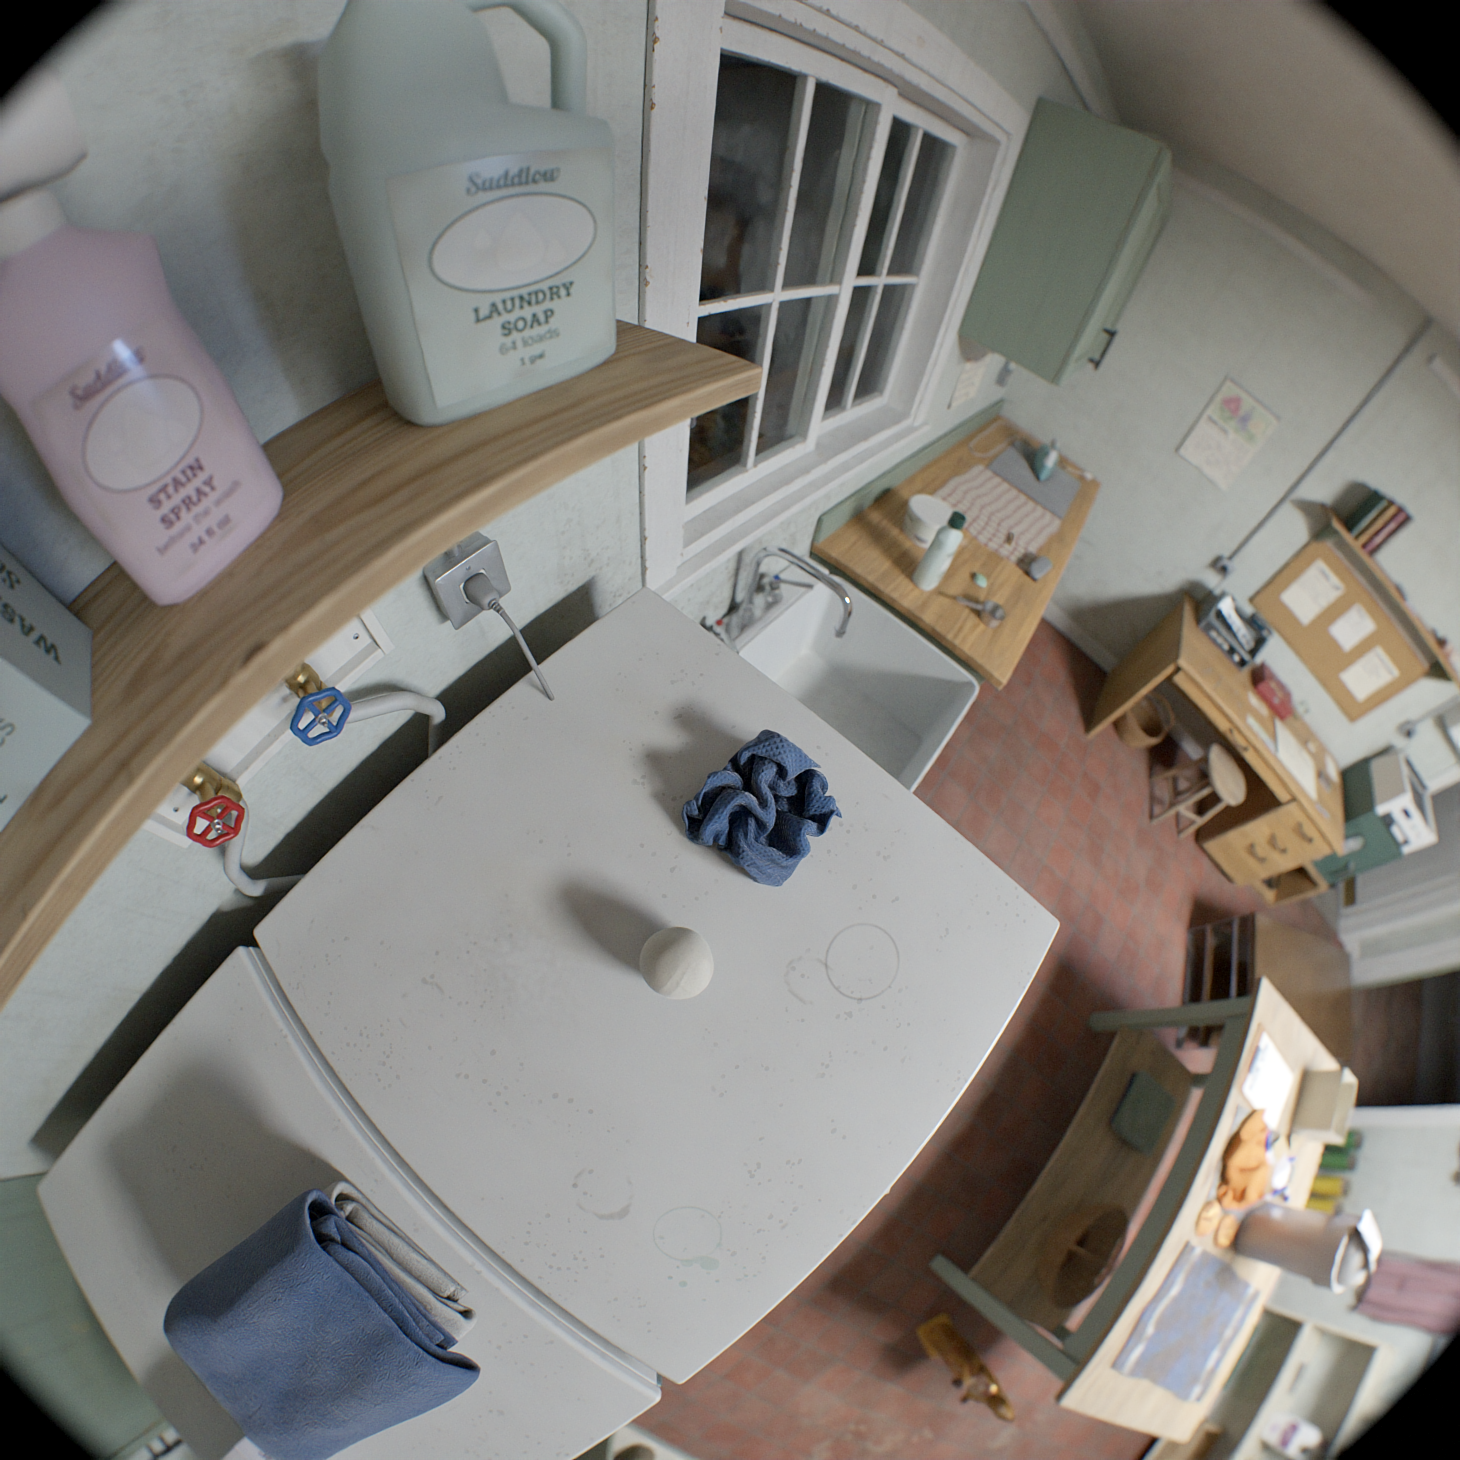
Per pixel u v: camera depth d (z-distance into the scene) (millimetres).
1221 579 1626
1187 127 453
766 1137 396
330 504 220
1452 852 1036
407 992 427
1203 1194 592
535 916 482
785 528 1160
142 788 142
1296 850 1439
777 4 182
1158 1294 471
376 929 451
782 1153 388
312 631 191
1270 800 1538
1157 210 632
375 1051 391
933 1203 1257
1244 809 1709
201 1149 281
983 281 904
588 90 204
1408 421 566
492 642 668
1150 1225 647
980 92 374
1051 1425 621
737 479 955
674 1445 704
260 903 535
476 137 120
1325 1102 572
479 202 149
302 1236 204
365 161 105
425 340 198
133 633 173
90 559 184
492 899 484
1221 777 1649
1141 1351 393
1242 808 1729
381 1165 334
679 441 660
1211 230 739
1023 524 1521
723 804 515
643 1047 432
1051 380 986
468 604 537
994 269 859
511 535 567
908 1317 1013
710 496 929
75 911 262
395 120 94
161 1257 187
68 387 74
